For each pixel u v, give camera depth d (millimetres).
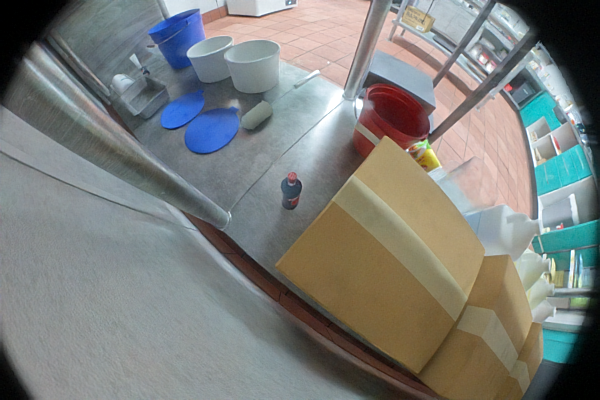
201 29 437
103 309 74
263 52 465
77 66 261
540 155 661
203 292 229
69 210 94
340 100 515
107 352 53
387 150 237
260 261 424
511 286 147
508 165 774
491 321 138
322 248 211
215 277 313
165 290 161
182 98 517
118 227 165
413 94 518
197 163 469
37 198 54
